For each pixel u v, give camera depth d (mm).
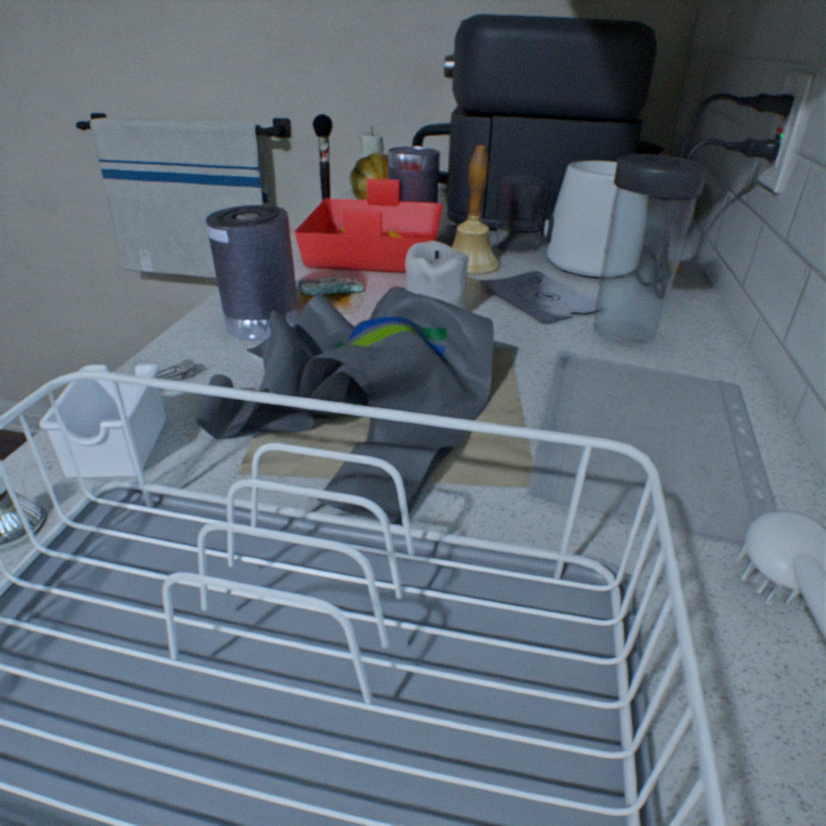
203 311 692
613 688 305
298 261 842
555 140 882
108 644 295
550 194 926
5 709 284
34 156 1483
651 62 834
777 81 647
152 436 469
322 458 464
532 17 822
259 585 357
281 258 600
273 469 451
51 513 405
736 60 804
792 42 614
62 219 1566
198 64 1286
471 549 380
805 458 478
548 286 772
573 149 885
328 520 376
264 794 238
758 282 645
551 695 279
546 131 878
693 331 678
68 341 1790
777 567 333
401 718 289
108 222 1543
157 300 1643
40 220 1582
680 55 1098
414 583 361
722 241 786
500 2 1114
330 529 396
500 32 820
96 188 1497
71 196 1524
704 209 888
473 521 410
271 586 356
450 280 647
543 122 872
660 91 1138
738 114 774
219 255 586
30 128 1444
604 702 276
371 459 320
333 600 349
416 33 1171
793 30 613
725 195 794
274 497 426
